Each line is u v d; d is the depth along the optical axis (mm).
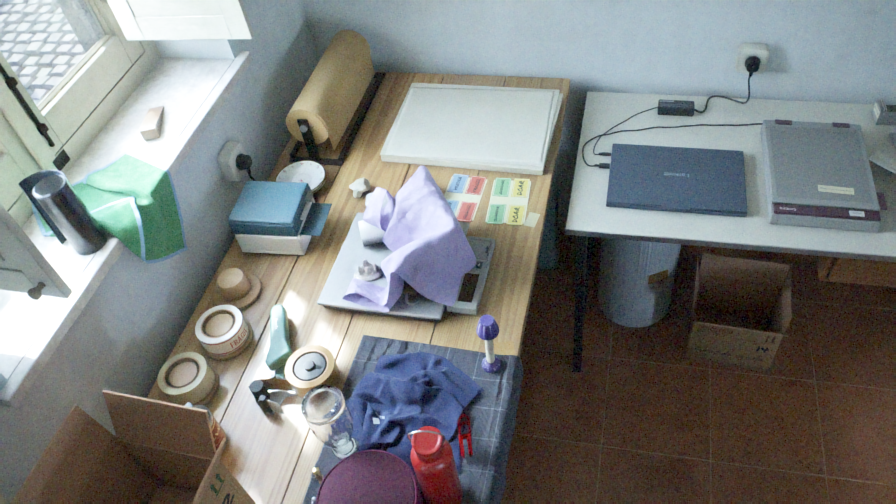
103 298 1470
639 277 2289
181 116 1721
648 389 2337
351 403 1475
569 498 2124
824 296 2504
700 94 2174
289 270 1763
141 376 1614
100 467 1239
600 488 2134
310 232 1751
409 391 1456
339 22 2250
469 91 2131
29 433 1305
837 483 2065
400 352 1565
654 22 2027
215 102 1753
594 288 2636
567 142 2427
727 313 2480
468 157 1932
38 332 1310
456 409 1433
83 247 1416
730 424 2224
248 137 1980
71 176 1612
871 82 2022
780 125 1948
